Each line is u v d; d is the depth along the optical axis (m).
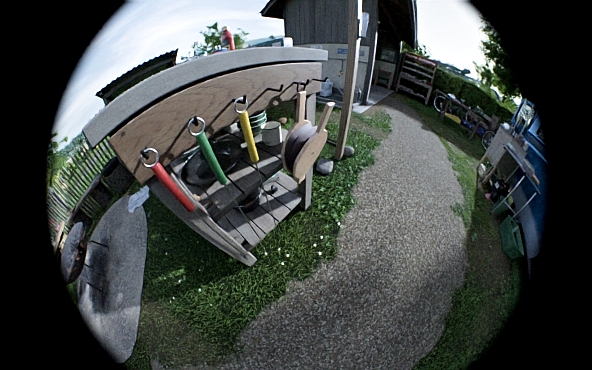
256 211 0.755
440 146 1.558
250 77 0.231
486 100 1.697
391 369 0.241
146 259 0.641
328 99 2.385
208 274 0.658
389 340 0.373
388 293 0.557
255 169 0.498
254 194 0.676
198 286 0.600
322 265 0.708
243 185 0.436
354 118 1.956
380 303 0.529
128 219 0.851
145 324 0.316
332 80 2.521
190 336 0.381
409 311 0.455
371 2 0.875
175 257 0.693
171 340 0.317
